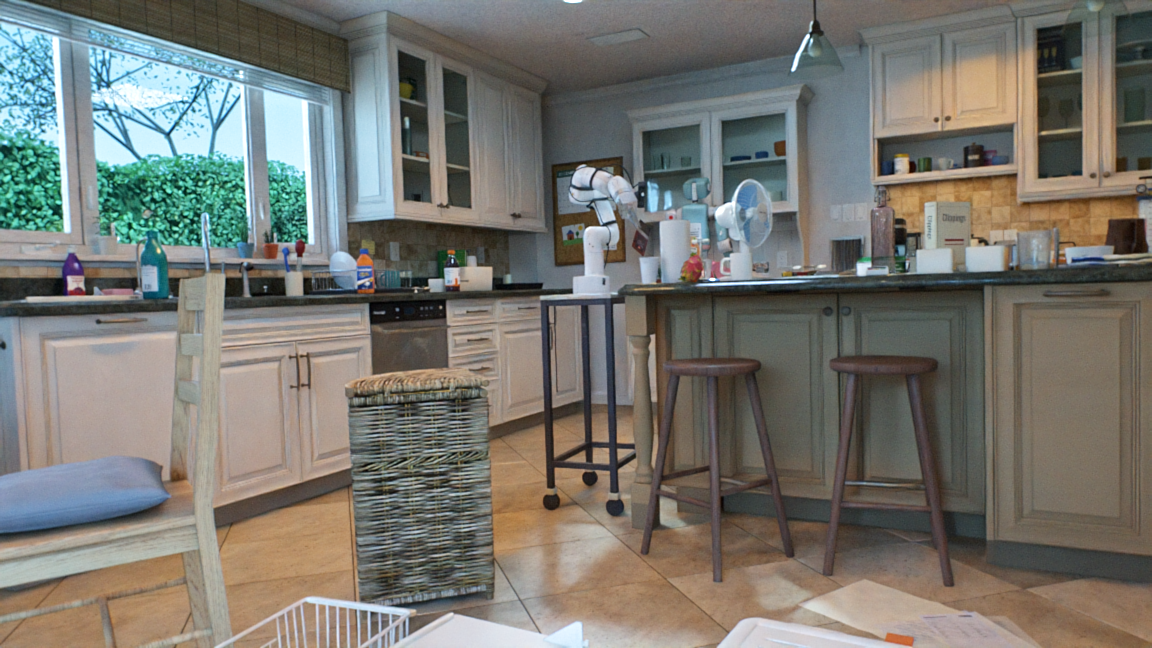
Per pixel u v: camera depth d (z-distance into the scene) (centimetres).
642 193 313.4
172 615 226.1
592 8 431.2
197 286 184.6
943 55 466.3
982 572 239.0
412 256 501.4
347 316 366.9
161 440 284.4
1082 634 195.6
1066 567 235.8
